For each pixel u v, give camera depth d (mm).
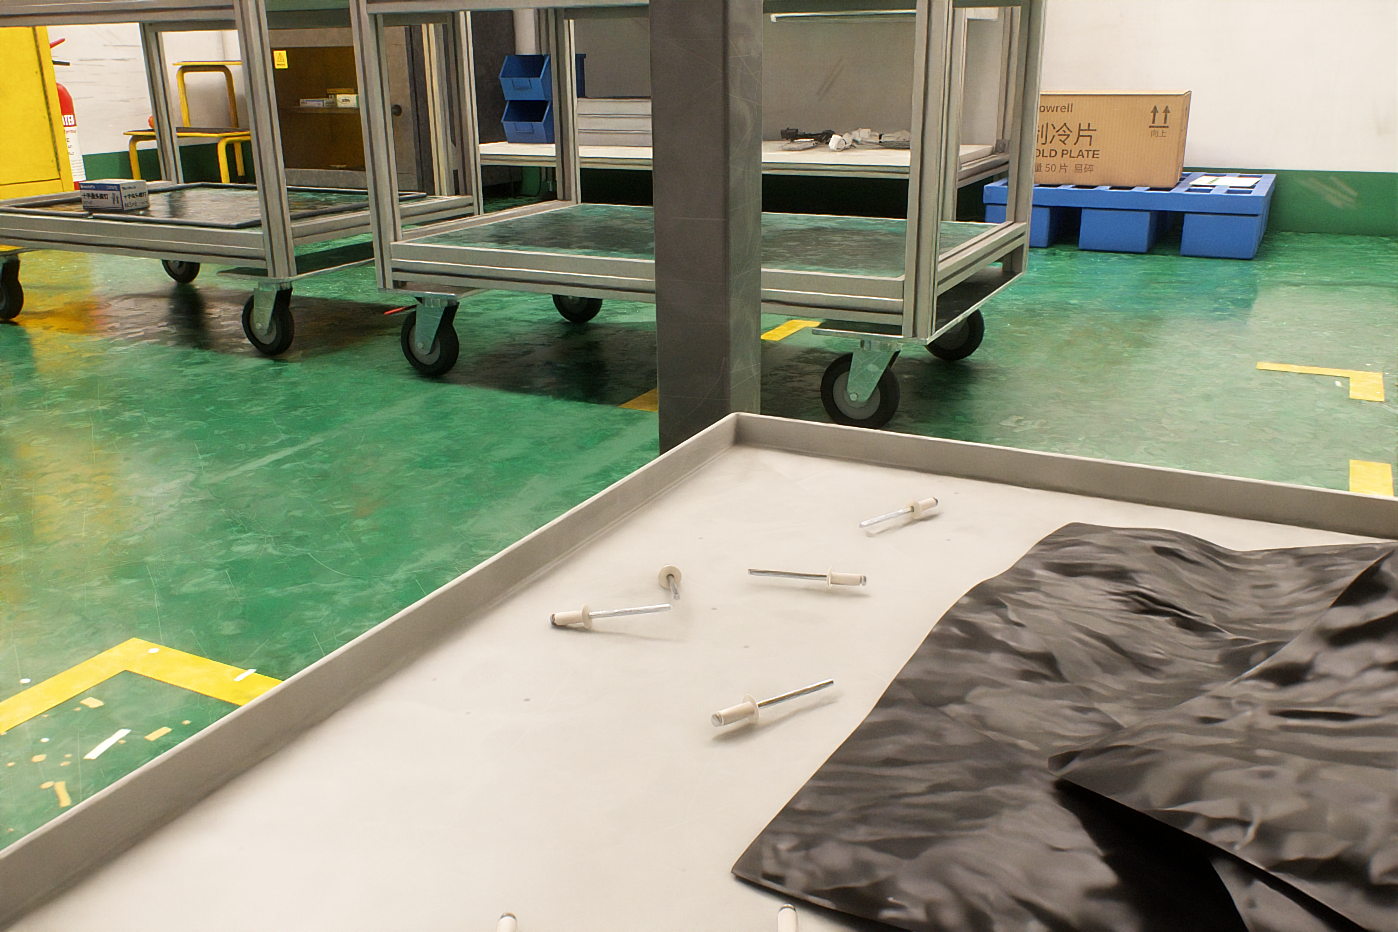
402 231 1723
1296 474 1313
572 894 262
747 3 538
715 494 498
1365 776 257
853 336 1394
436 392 1683
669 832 282
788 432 547
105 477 1359
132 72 4147
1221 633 369
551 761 311
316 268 1866
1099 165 2781
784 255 1522
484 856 275
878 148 3161
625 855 275
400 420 1556
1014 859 255
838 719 329
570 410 1588
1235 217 2604
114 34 4067
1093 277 2453
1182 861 261
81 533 1198
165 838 283
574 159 2061
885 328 1408
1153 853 262
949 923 241
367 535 1183
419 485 1319
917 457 522
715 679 351
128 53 4123
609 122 3348
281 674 918
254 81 1699
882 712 328
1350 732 283
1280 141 2975
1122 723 310
